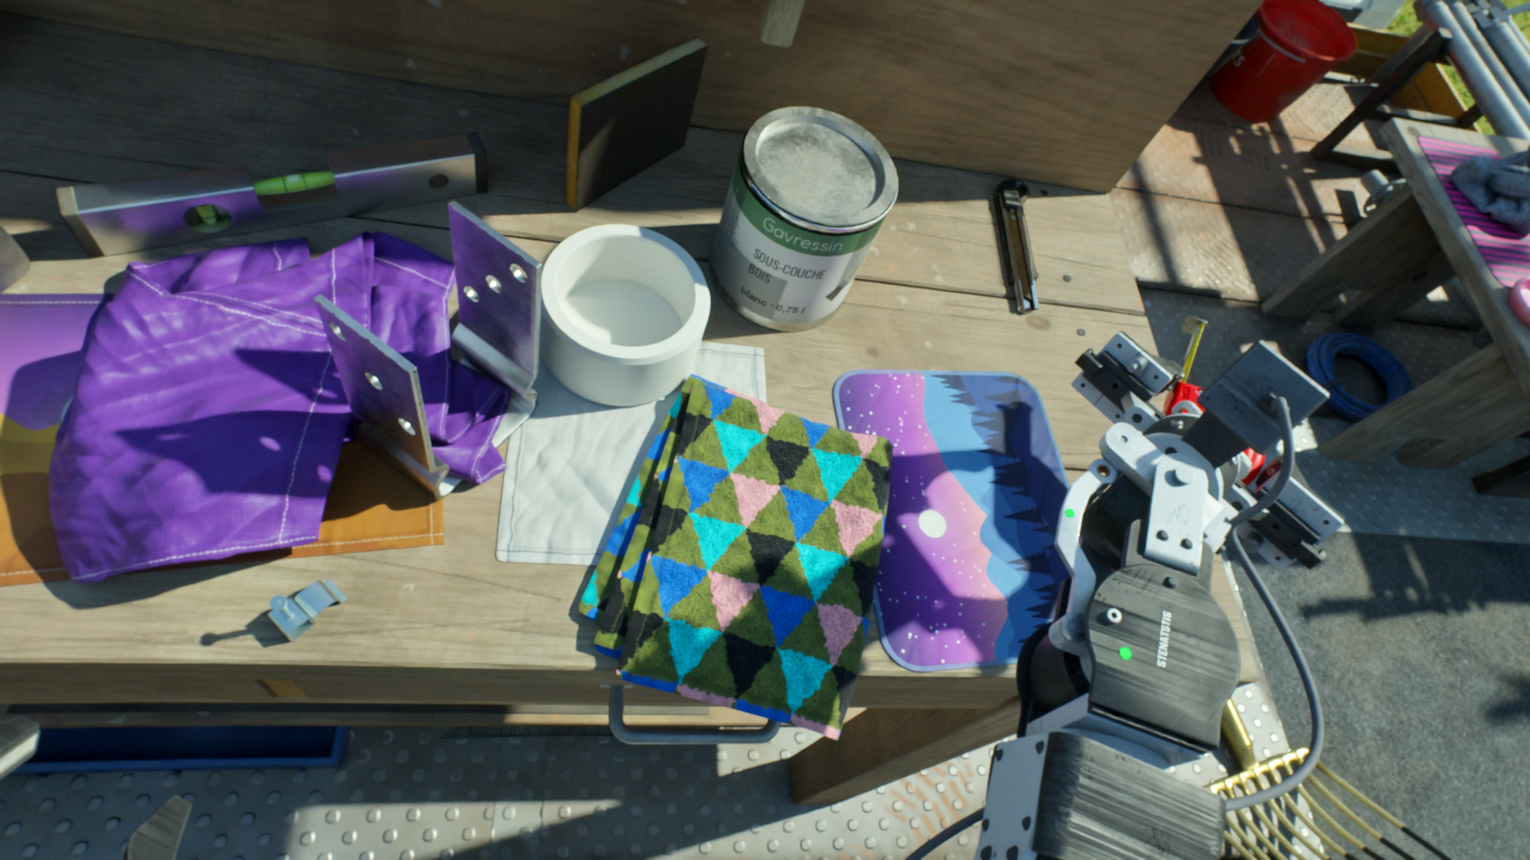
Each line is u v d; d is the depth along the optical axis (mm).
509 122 691
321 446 477
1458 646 1751
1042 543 615
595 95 587
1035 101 727
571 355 548
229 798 1140
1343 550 1804
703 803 1273
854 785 1124
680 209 689
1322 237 2320
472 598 505
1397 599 1774
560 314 544
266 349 516
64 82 610
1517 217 1666
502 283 476
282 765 1109
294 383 503
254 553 487
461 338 540
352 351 425
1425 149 1779
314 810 1155
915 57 684
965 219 763
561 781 1243
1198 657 361
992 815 372
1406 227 1856
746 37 662
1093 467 420
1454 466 2005
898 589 571
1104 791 339
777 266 594
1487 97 2071
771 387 627
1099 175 804
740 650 511
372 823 1163
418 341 559
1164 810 342
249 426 463
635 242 593
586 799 1239
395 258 601
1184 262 2135
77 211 521
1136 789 342
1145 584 375
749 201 571
